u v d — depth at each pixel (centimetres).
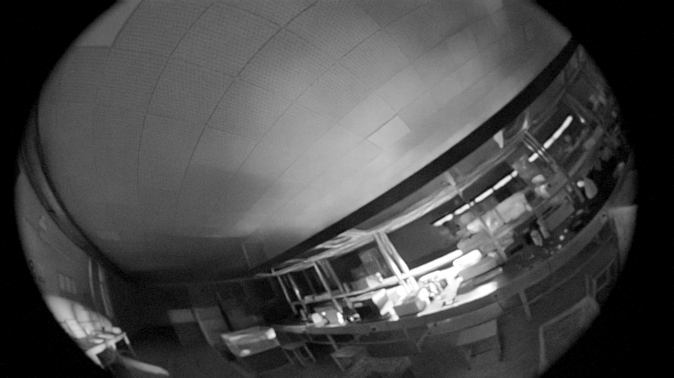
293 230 488.2
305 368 136.2
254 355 146.9
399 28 99.4
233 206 280.8
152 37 43.1
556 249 59.2
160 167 154.5
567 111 326.3
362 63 135.0
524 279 69.2
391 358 84.1
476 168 147.7
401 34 106.6
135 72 60.7
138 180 150.6
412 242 1202.4
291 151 219.2
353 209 499.3
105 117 71.8
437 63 146.6
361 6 74.0
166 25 40.5
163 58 66.0
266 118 163.1
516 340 41.0
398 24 94.7
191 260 458.0
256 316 342.8
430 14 79.4
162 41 52.0
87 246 149.4
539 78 56.4
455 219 1034.2
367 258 481.6
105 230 177.0
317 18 81.9
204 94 113.5
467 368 43.6
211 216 282.4
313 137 210.5
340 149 248.5
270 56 105.7
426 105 214.5
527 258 88.4
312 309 283.0
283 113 164.9
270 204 318.0
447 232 754.3
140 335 223.6
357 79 152.1
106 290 179.7
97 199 127.4
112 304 167.1
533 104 299.7
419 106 213.1
